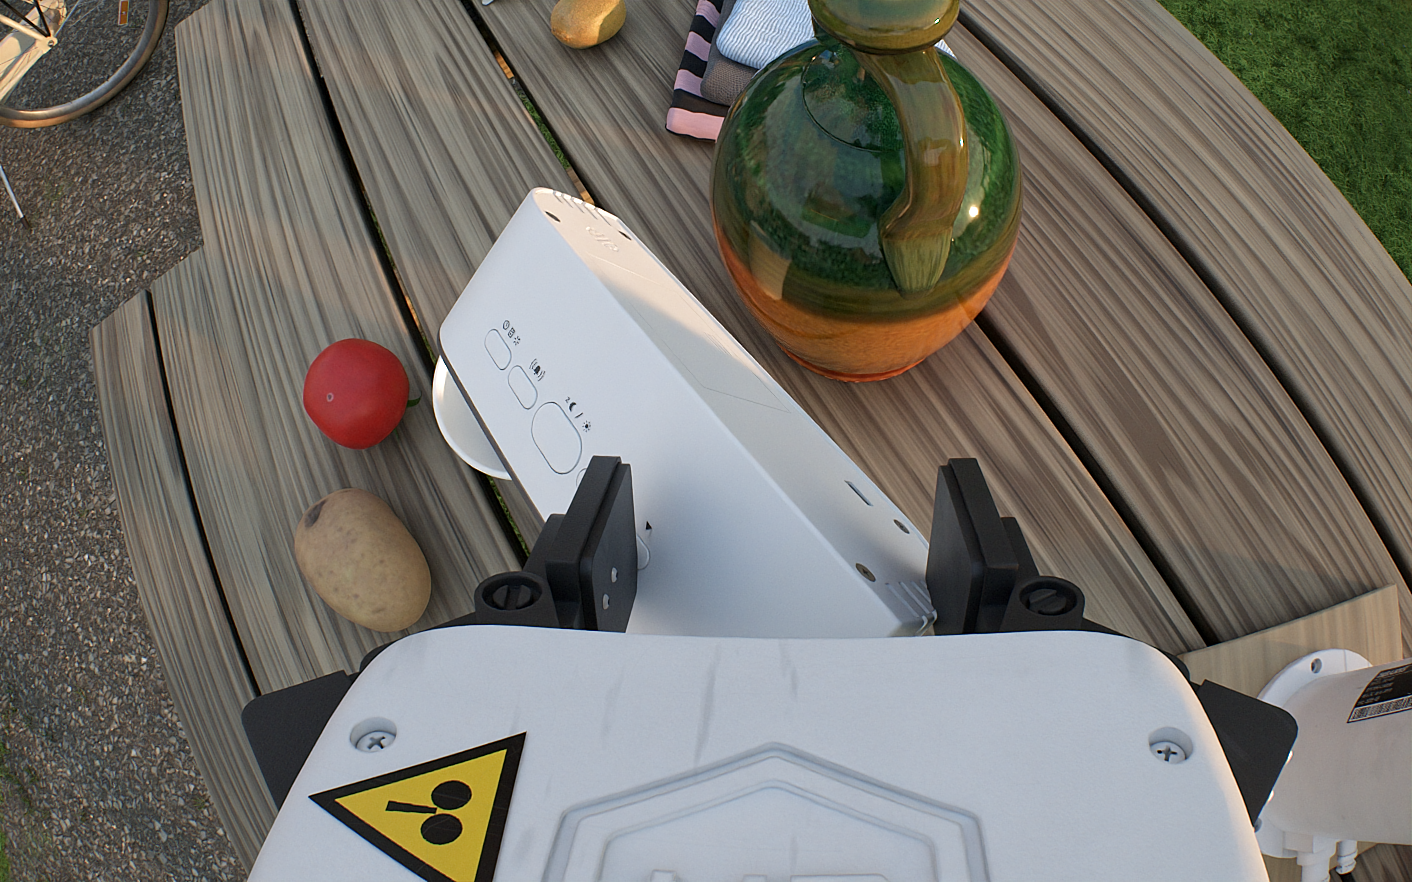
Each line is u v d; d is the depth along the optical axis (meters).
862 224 0.330
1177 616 0.381
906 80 0.270
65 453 1.338
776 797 0.067
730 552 0.158
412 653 0.087
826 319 0.363
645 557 0.169
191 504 0.792
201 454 0.816
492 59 0.610
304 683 0.107
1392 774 0.194
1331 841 0.252
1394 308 0.437
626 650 0.088
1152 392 0.441
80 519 1.268
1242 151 0.506
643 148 0.555
